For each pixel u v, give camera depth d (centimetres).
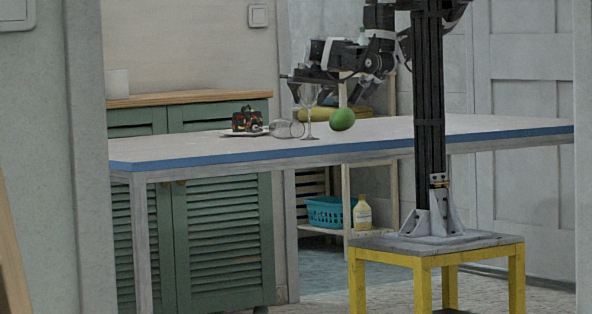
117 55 537.4
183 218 514.1
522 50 596.1
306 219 736.4
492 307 566.3
